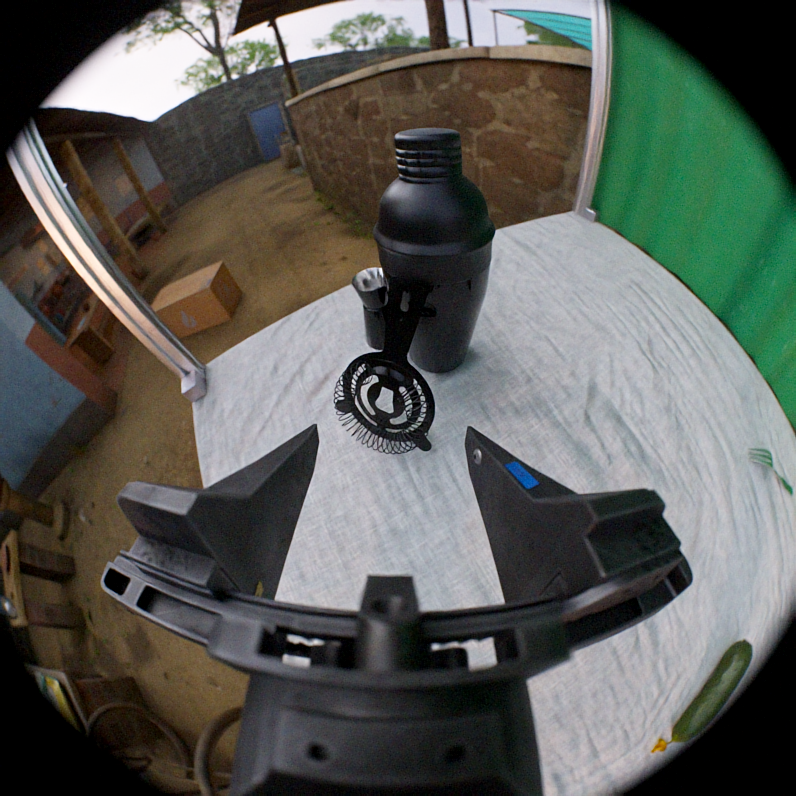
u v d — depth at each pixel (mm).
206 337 1610
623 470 218
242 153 4621
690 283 326
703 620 106
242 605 51
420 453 262
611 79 169
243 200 3257
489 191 837
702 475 188
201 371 345
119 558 51
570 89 314
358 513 241
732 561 123
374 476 257
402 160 133
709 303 297
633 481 210
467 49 391
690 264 306
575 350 294
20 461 884
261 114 3779
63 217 99
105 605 759
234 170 4865
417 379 223
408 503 240
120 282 196
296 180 3245
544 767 73
